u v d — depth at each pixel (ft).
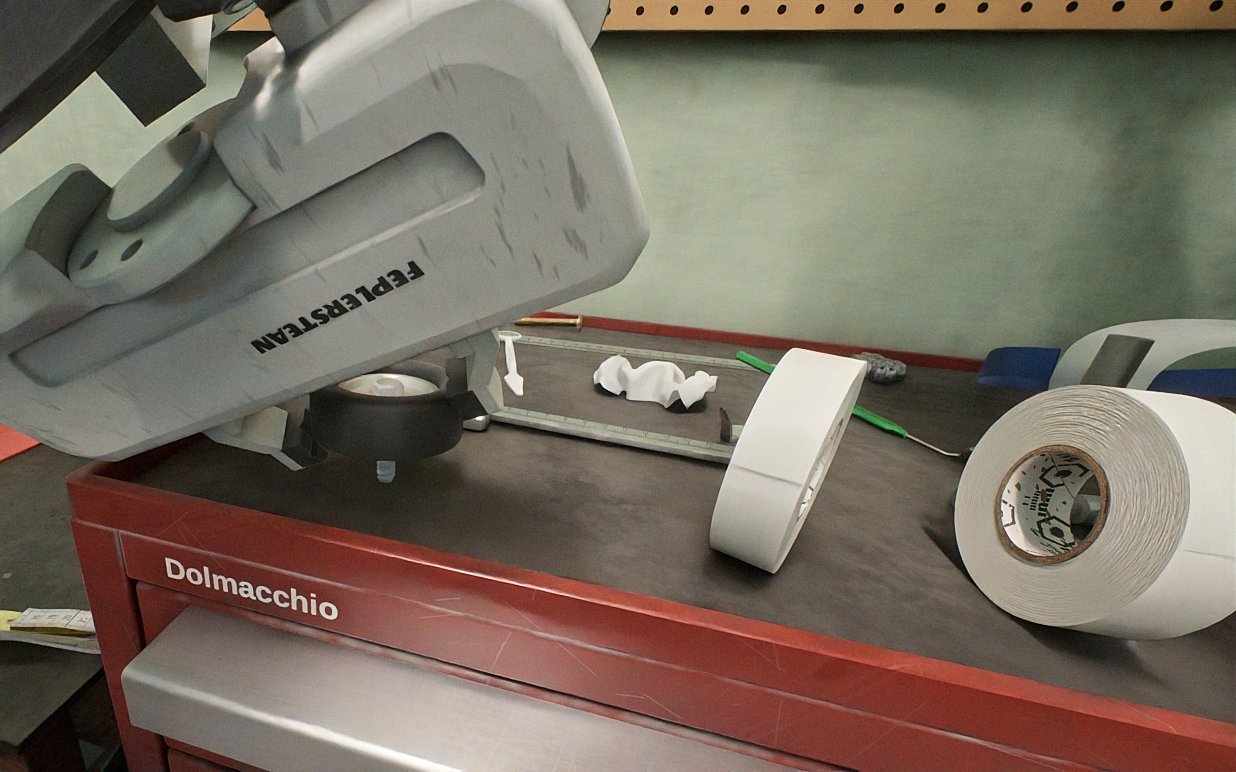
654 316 1.786
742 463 0.525
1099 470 0.503
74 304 0.451
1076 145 1.369
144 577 0.667
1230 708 0.476
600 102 0.332
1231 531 0.426
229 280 0.449
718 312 1.731
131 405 0.573
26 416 0.576
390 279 0.437
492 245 0.410
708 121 1.553
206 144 0.411
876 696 0.464
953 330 1.583
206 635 0.619
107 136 2.067
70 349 0.517
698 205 1.636
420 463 0.812
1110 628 0.493
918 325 1.601
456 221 0.394
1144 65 1.288
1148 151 1.339
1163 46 1.268
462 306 0.459
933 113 1.418
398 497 0.717
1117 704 0.428
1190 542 0.432
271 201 0.381
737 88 1.507
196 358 0.514
